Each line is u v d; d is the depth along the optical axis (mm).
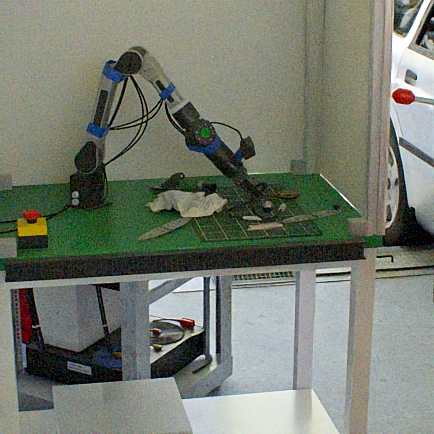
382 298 4812
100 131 2922
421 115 4964
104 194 3094
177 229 2809
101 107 2904
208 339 3964
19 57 3073
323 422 3254
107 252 2648
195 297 4824
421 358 4233
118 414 3057
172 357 3812
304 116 3275
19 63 3077
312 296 3379
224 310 3919
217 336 4016
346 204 3010
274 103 3247
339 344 4360
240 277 5163
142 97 3170
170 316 4625
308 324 3403
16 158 3151
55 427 3194
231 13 3149
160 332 3913
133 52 2830
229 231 2786
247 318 4607
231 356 4010
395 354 4269
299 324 3398
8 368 2694
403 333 4457
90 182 2953
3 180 3123
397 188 5521
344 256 2734
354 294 2822
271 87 3232
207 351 3970
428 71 4974
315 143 3268
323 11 3155
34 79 3098
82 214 2923
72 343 3758
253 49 3190
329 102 3158
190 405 3357
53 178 3188
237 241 2723
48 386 3766
